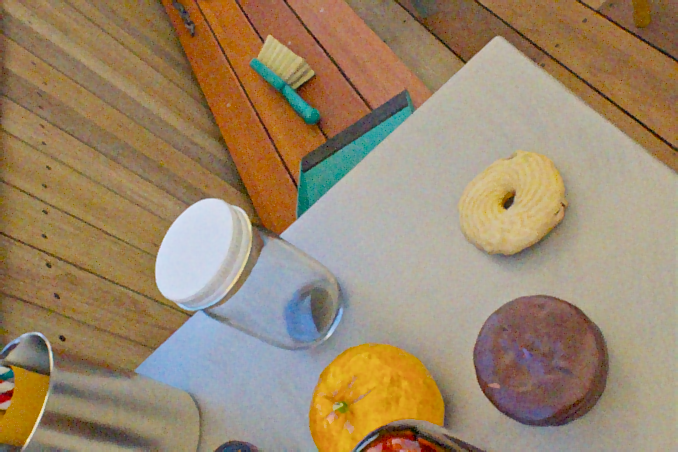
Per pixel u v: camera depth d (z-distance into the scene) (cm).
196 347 47.4
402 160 42.7
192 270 33.4
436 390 31.0
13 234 67.3
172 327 78.5
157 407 40.9
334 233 43.7
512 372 29.9
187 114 146.8
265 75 133.8
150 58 155.4
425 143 42.1
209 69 160.5
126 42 149.1
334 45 131.8
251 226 34.1
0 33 94.8
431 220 39.1
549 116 37.0
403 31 191.7
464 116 41.0
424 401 29.9
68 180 84.0
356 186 44.4
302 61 128.4
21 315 59.6
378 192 42.8
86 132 98.2
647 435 27.0
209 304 33.3
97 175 91.2
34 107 90.8
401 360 30.9
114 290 74.4
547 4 161.4
